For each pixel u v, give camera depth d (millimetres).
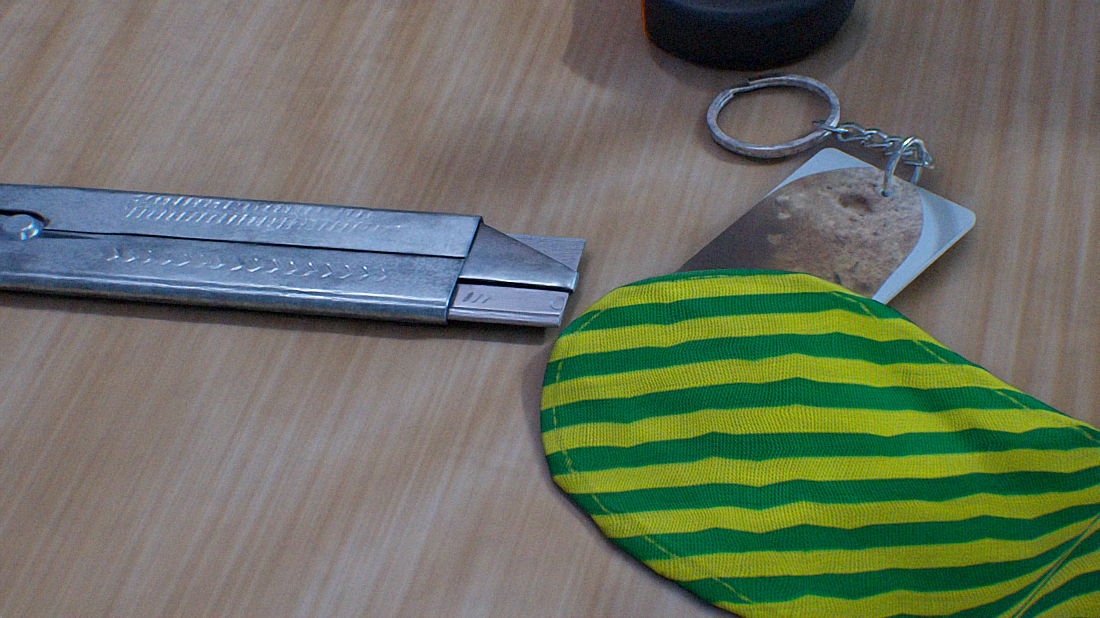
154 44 540
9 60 540
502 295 463
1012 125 496
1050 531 408
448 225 477
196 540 426
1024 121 497
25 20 551
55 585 421
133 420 450
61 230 485
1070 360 444
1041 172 484
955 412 432
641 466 428
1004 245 469
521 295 463
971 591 401
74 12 552
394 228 478
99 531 430
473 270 468
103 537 429
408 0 546
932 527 413
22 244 483
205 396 454
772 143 498
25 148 515
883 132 491
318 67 529
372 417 446
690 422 432
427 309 460
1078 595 369
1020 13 525
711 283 453
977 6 528
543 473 432
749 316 446
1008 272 463
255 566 421
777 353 439
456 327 463
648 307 451
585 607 408
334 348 461
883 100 506
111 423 450
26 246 482
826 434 429
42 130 520
